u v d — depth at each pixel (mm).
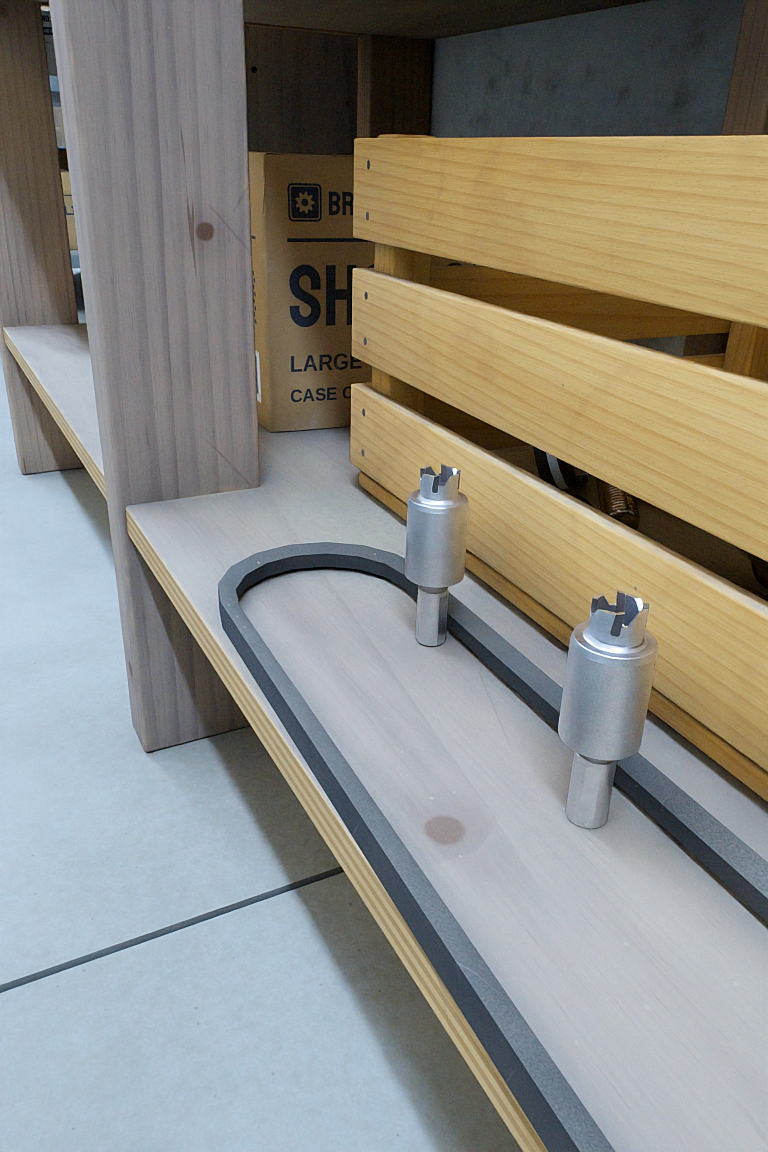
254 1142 365
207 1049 402
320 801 293
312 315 633
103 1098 380
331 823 287
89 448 616
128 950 450
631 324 586
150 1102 379
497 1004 206
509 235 356
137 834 526
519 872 261
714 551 452
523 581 388
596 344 319
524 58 969
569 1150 180
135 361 489
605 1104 198
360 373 665
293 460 605
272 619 398
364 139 458
